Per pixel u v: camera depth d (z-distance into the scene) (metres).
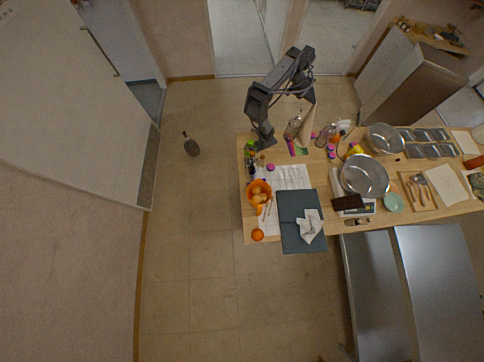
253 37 2.944
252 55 2.700
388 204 0.827
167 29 1.738
